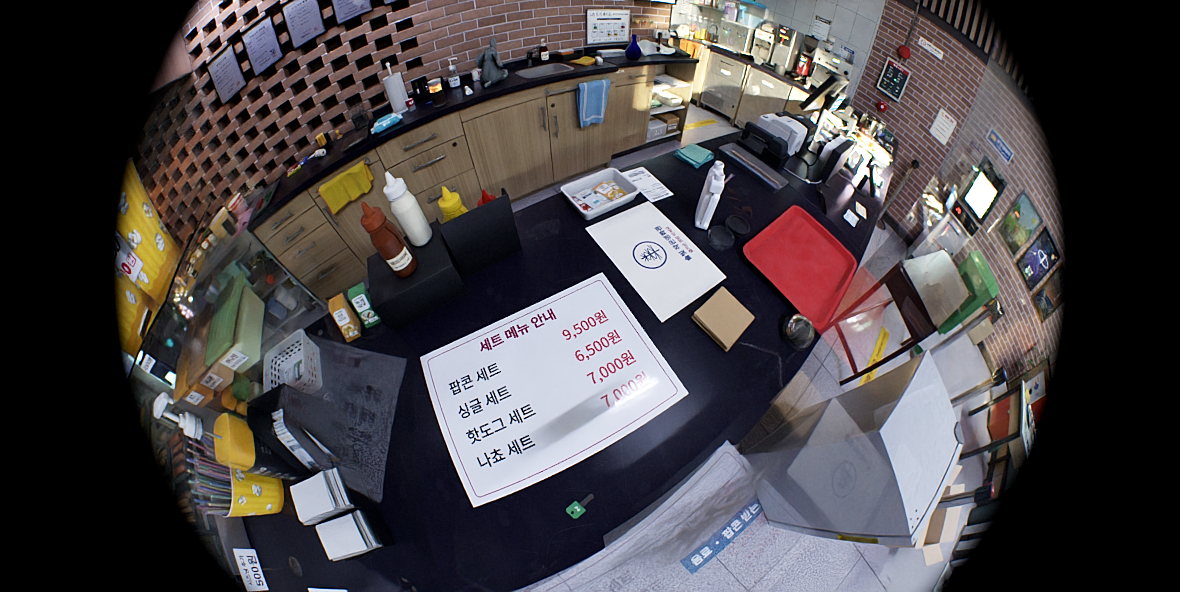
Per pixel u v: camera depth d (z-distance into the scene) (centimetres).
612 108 186.4
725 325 51.2
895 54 113.1
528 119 158.1
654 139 246.8
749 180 83.1
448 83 144.6
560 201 74.2
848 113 144.1
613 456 39.6
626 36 184.3
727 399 44.4
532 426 42.2
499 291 57.8
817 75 191.5
